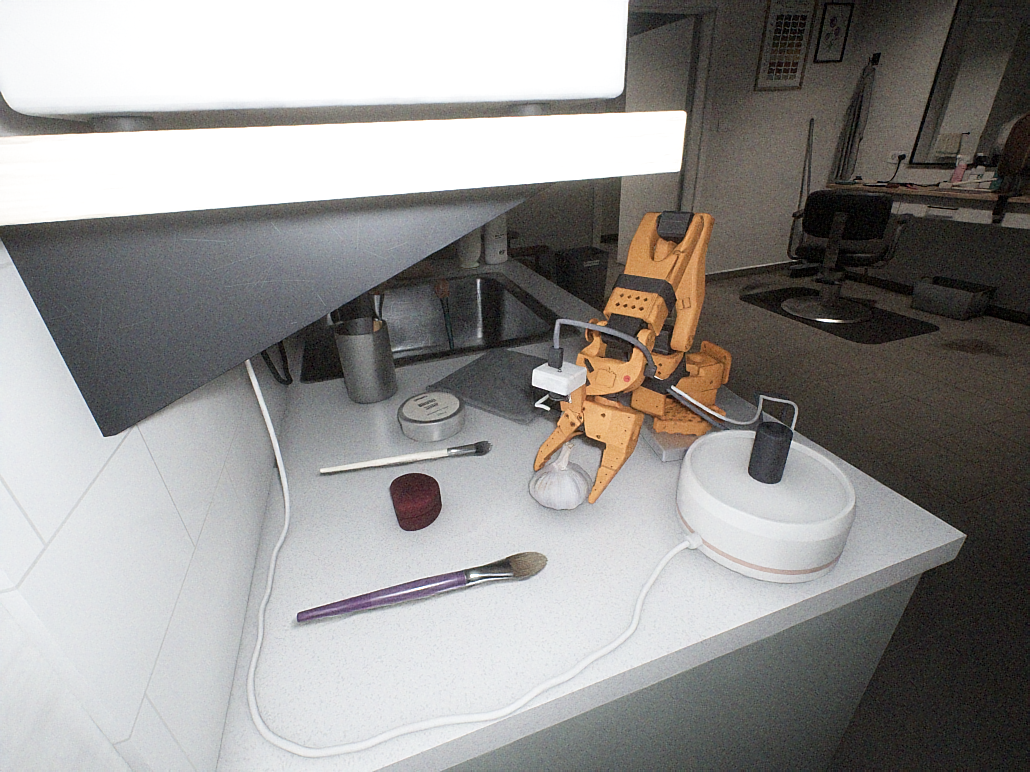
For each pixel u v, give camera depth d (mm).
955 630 1271
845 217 2942
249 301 237
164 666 255
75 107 168
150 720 234
